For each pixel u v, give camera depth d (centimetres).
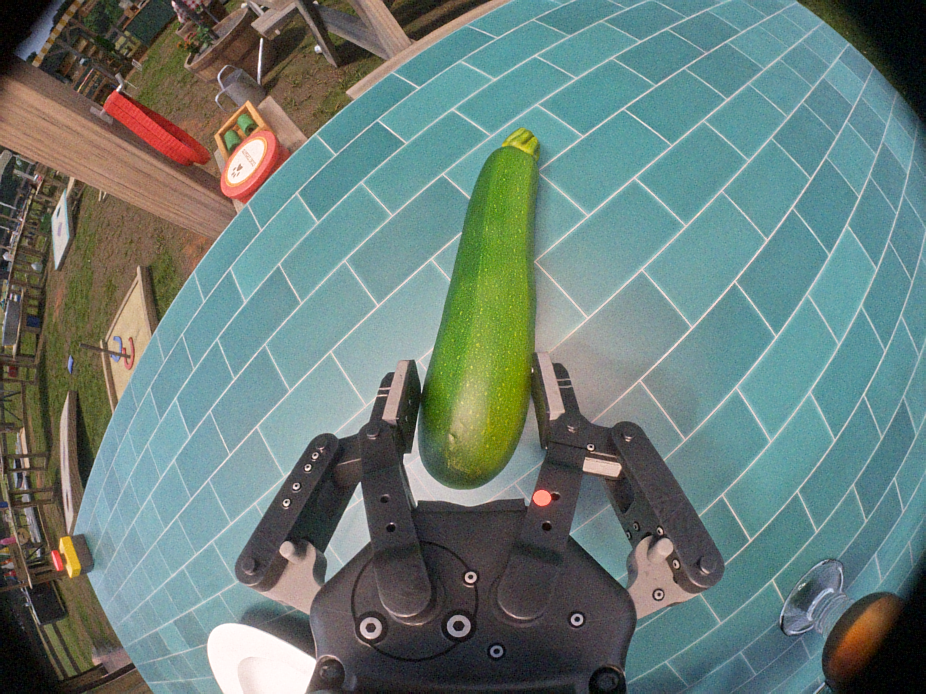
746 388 14.5
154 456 26.0
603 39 19.0
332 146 23.8
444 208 20.4
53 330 238.4
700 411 15.1
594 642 5.1
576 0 20.1
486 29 21.8
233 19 127.6
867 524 9.6
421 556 6.8
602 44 19.0
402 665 5.2
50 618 190.3
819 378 12.9
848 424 11.7
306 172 24.1
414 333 19.8
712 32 16.4
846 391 12.0
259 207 25.1
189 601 23.3
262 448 21.9
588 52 19.2
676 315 16.1
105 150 26.4
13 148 13.8
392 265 20.8
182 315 26.4
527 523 7.4
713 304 15.5
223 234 26.0
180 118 186.0
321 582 7.9
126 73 376.8
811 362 13.2
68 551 28.2
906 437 9.2
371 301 20.8
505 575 6.2
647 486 8.0
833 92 12.4
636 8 18.5
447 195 20.4
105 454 30.1
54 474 214.5
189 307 26.2
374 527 7.7
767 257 14.7
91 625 186.3
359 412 20.2
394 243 20.9
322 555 8.7
